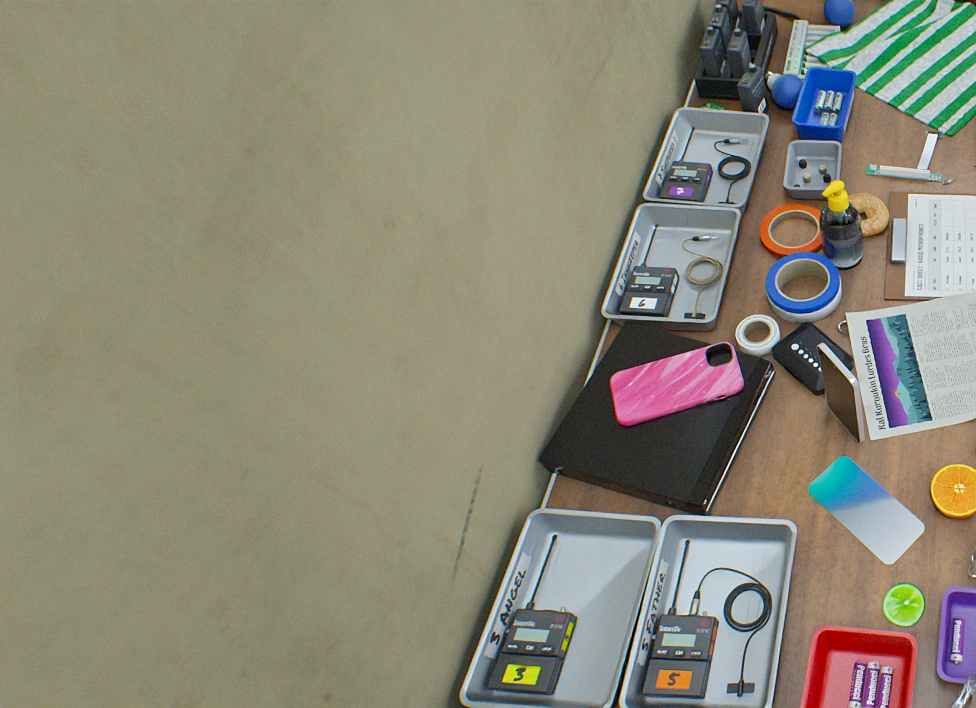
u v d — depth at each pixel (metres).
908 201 1.324
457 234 0.810
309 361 0.631
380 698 0.740
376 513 0.719
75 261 0.457
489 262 0.870
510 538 0.951
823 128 1.352
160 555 0.519
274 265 0.593
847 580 0.972
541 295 0.987
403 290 0.735
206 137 0.532
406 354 0.745
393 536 0.743
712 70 1.406
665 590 0.942
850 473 1.050
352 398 0.680
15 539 0.436
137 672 0.509
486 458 0.889
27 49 0.427
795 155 1.361
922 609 0.954
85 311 0.464
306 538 0.640
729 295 1.204
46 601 0.454
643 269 1.186
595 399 1.047
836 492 1.034
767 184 1.337
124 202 0.482
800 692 0.898
